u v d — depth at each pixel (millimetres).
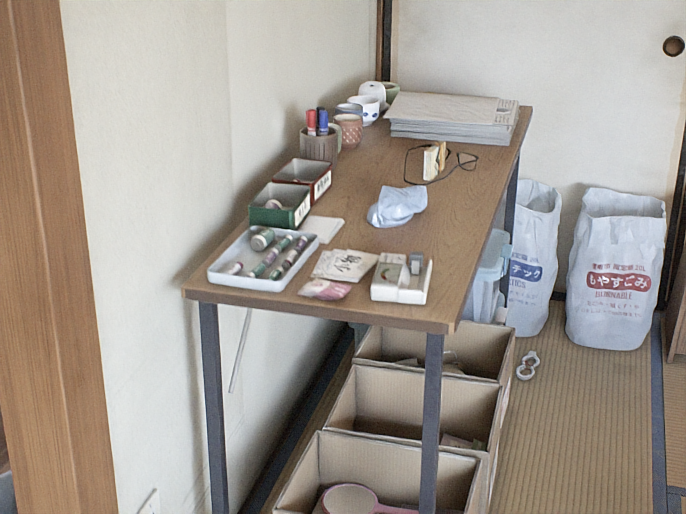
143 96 1608
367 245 1883
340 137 2308
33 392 1455
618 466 2501
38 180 1307
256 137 2153
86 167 1457
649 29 2912
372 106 2535
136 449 1741
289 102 2348
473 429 2430
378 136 2489
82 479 1525
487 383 2376
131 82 1562
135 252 1646
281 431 2608
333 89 2710
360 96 2600
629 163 3089
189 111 1792
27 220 1329
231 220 2064
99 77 1463
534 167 3177
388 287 1658
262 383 2400
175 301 1830
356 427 2527
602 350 3024
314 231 1933
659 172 3075
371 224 1976
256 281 1698
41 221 1326
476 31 3050
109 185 1531
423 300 1655
